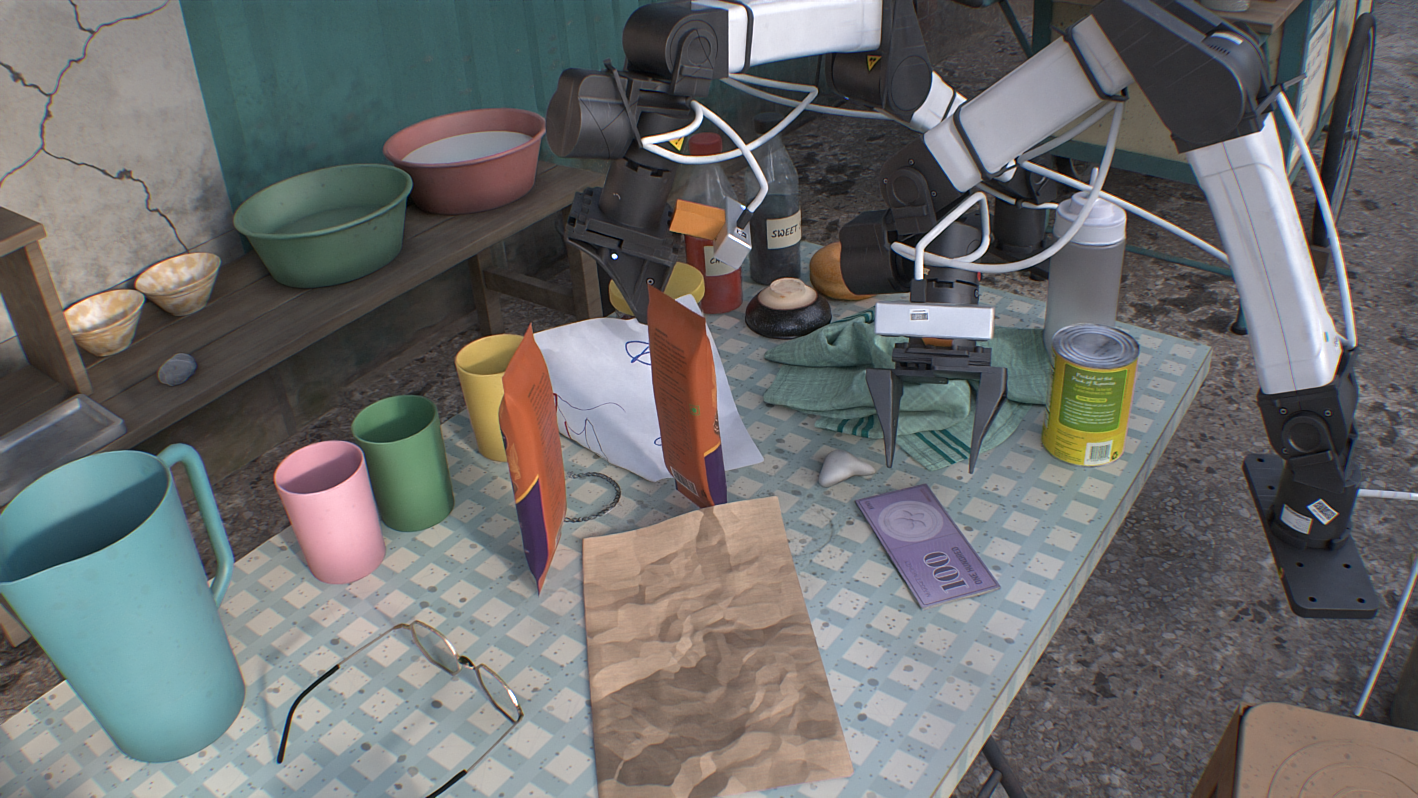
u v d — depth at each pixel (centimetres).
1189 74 69.5
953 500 92.4
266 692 77.9
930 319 82.8
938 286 91.6
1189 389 104.6
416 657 80.4
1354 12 288.8
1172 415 100.9
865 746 71.3
